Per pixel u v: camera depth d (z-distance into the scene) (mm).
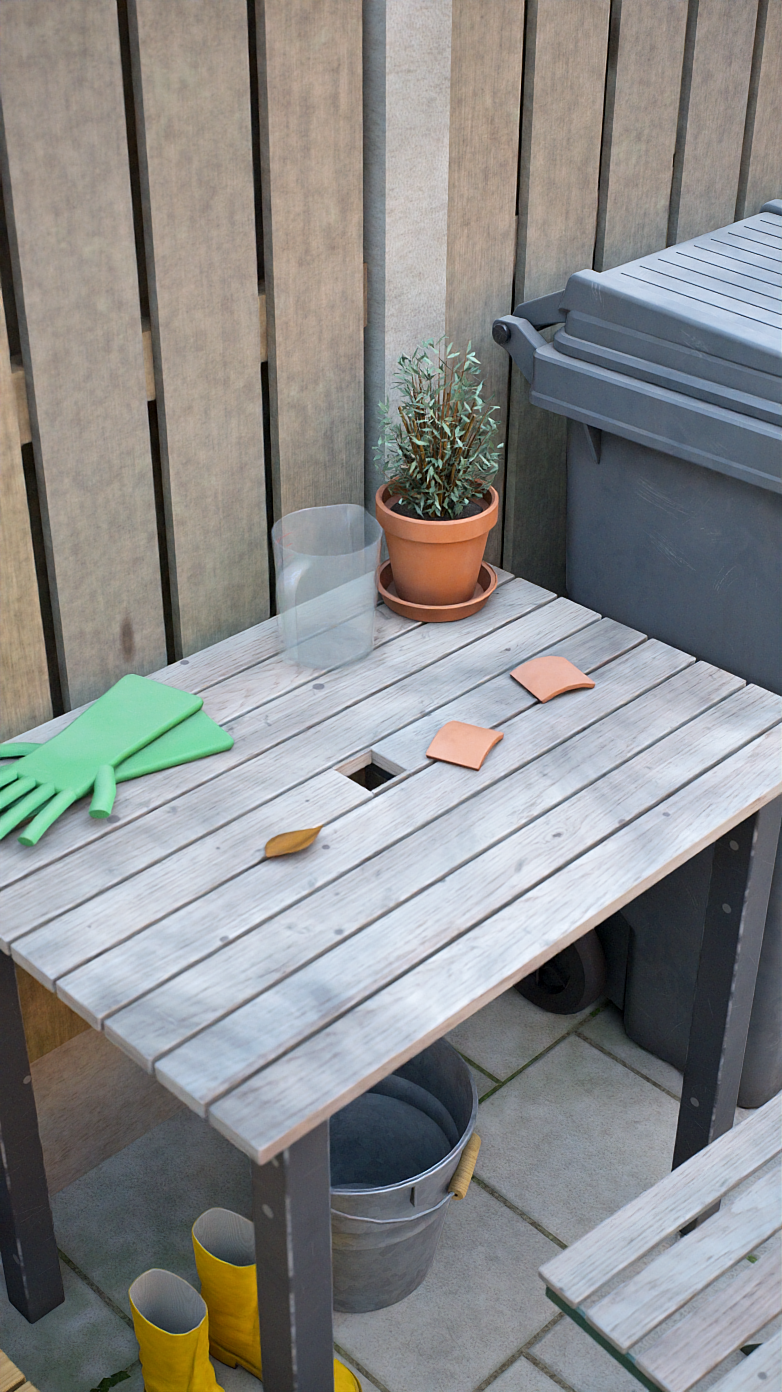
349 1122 2167
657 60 2148
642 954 2328
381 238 1910
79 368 1690
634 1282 1521
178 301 1748
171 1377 1837
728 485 1898
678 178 2284
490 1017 2472
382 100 1829
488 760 1724
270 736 1760
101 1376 1968
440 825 1632
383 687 1846
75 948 1480
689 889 2210
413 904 1532
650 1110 2319
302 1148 1394
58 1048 2090
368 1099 2152
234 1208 2175
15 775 1663
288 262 1835
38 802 1626
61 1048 2094
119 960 1467
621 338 1922
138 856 1590
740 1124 1681
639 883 1562
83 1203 2181
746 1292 1513
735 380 1834
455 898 1539
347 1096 1346
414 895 1551
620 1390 1954
